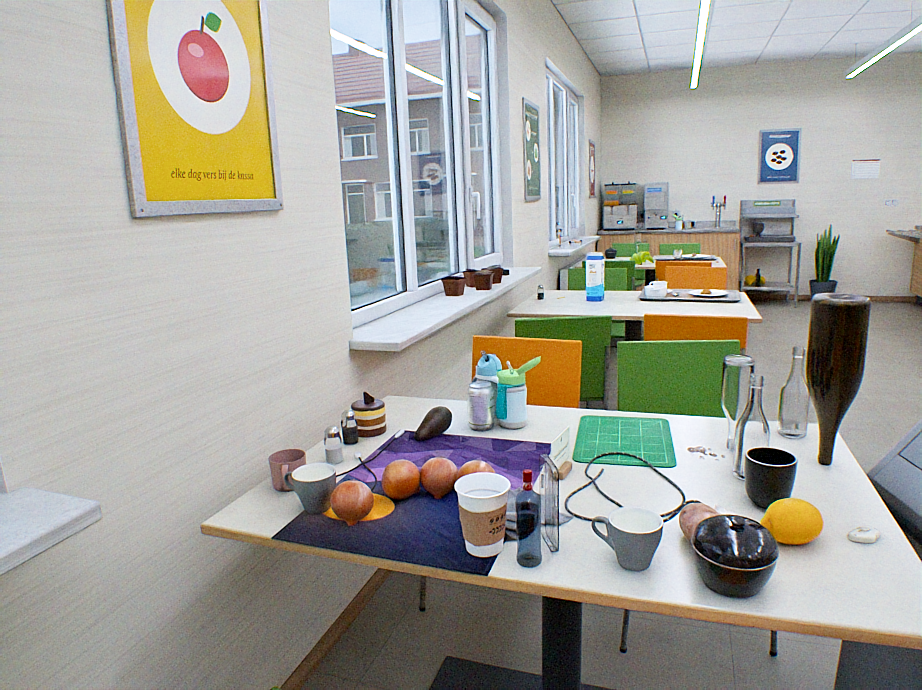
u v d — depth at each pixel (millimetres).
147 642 1162
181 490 1245
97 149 1029
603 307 3170
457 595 2063
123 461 1106
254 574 1477
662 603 848
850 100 6711
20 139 898
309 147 1643
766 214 6966
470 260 3132
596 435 1457
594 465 1300
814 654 1688
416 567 974
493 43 3393
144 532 1155
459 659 1737
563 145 5784
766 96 6992
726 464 1270
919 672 1164
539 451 1385
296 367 1625
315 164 1674
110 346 1073
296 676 1642
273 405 1535
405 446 1448
